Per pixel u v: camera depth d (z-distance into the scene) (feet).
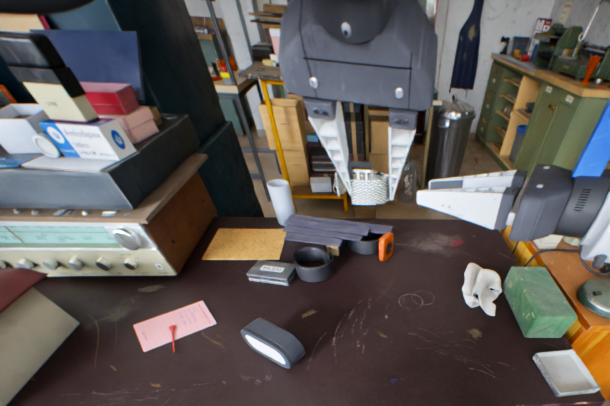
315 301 2.014
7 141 1.574
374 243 2.342
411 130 0.727
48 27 1.904
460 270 2.349
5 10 0.203
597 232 0.764
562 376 1.705
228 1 9.100
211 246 2.349
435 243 2.592
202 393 1.513
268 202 8.419
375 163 7.863
